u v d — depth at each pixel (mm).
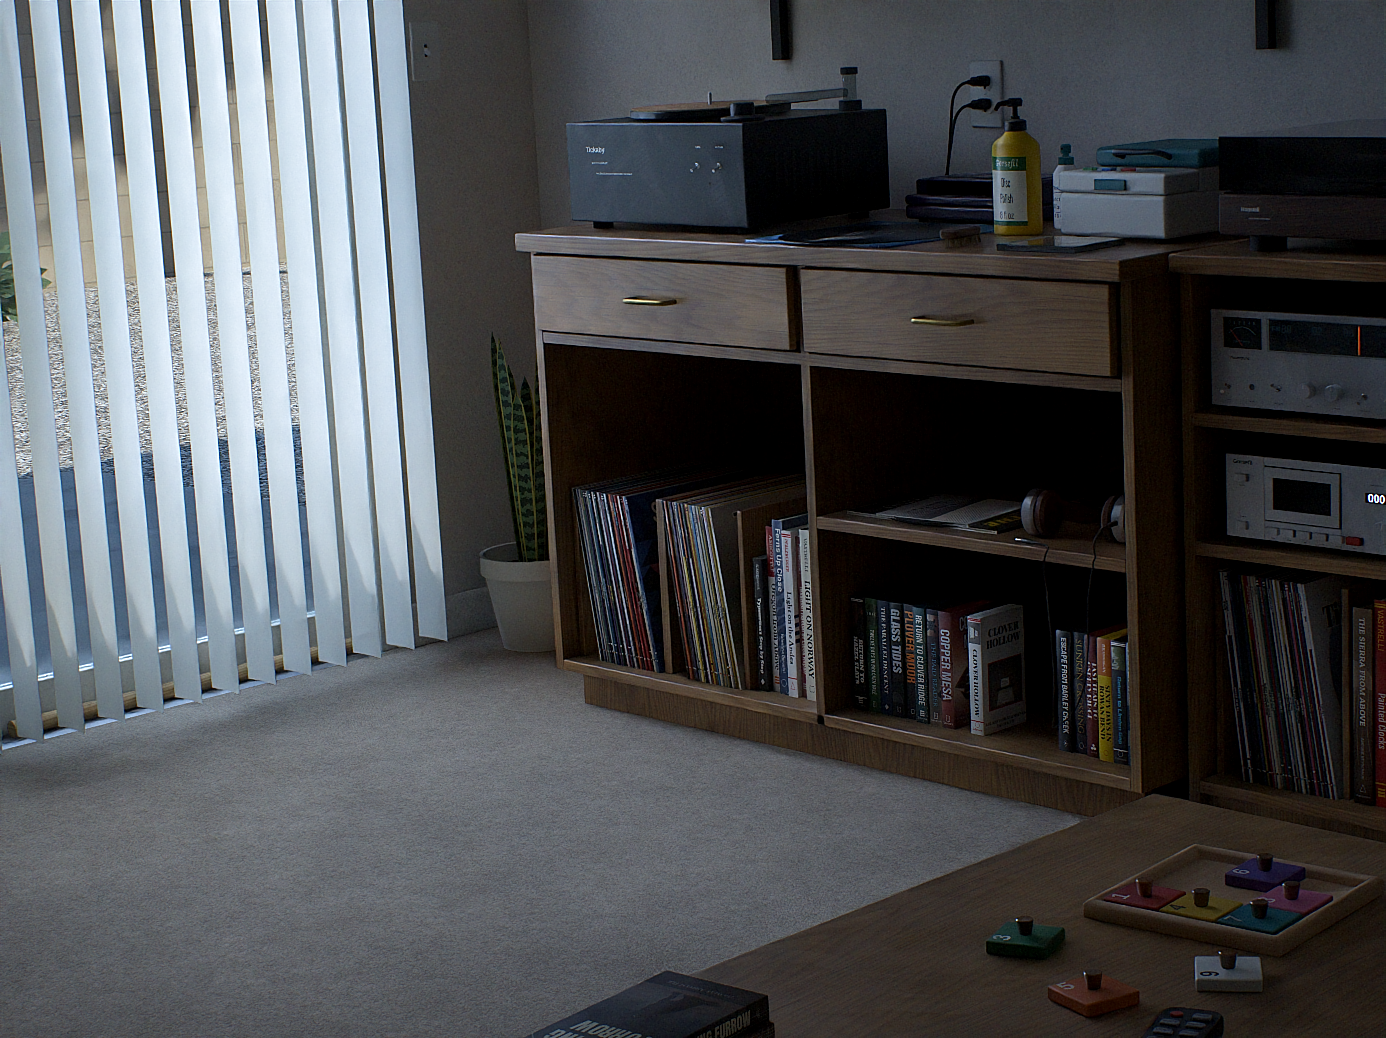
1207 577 4036
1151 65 4485
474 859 4137
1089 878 2598
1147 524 3996
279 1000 3593
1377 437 3754
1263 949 2376
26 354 4768
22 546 4726
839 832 4176
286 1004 3577
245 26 4979
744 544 4638
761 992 2349
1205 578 4033
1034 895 2558
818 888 3924
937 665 4380
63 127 4712
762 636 4654
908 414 4572
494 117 5530
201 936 3856
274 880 4087
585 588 4967
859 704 4522
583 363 4928
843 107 4703
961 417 4667
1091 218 4138
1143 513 3987
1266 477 3912
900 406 4556
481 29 5484
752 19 5114
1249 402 3909
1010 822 4181
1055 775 4222
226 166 4953
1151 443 3983
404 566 5318
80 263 4743
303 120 5031
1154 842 2694
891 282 4214
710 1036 2171
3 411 4699
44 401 4755
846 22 4947
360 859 4165
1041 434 4746
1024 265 4005
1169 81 4465
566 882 4008
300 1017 3529
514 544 5547
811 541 4460
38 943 3863
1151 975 2341
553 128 5566
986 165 4770
